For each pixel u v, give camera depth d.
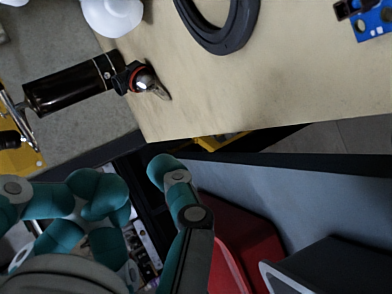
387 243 0.202
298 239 0.310
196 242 0.140
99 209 0.168
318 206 0.253
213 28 0.190
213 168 0.440
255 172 0.326
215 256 0.580
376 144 1.176
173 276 0.126
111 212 0.172
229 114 0.223
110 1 0.241
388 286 0.174
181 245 0.139
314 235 0.279
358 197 0.207
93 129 0.552
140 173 2.524
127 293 0.091
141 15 0.267
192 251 0.136
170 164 0.189
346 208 0.223
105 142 0.558
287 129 0.705
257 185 0.337
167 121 0.379
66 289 0.079
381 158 0.207
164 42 0.271
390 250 0.203
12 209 0.138
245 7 0.143
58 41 0.532
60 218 0.171
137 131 0.572
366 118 1.162
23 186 0.148
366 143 1.216
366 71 0.112
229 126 0.231
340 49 0.117
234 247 0.323
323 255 0.227
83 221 0.172
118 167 1.787
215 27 0.187
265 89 0.171
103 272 0.088
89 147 0.551
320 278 0.203
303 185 0.258
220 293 0.589
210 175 0.466
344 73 0.120
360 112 0.122
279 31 0.141
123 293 0.089
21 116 0.420
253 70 0.172
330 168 0.229
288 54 0.143
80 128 0.546
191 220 0.151
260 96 0.178
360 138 1.231
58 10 0.531
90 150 0.551
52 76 0.413
